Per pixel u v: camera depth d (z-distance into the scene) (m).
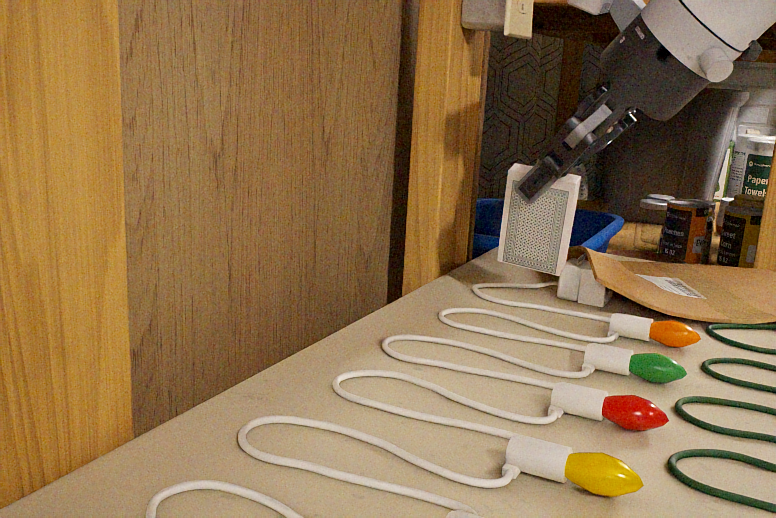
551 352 0.582
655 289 0.710
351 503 0.369
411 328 0.619
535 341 0.599
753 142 2.219
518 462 0.398
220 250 0.577
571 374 0.532
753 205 1.706
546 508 0.373
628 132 2.265
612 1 0.560
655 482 0.402
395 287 0.863
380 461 0.409
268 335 0.653
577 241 1.542
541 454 0.393
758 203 1.739
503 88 2.043
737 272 0.843
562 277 0.714
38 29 0.335
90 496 0.362
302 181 0.661
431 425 0.454
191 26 0.511
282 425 0.443
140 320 0.514
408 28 0.787
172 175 0.519
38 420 0.370
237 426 0.439
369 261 0.796
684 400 0.499
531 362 0.560
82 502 0.357
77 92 0.359
